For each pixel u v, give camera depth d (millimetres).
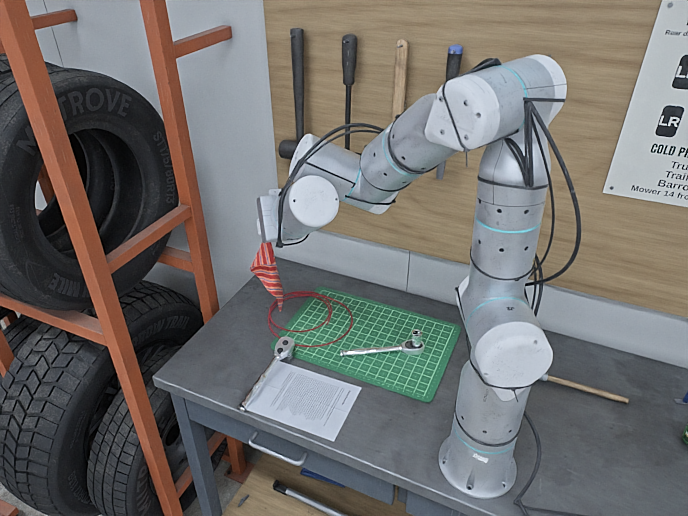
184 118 1340
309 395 1307
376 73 1304
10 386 1536
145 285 1829
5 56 1304
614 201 1219
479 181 846
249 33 1420
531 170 769
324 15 1286
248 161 1648
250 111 1548
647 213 1202
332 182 1050
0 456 1547
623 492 1095
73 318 1371
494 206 829
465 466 1078
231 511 1783
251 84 1499
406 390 1314
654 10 1011
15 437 1506
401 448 1182
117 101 1322
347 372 1365
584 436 1204
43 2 1674
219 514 1760
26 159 1142
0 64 1259
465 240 1437
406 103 1311
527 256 874
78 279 1331
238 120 1583
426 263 1556
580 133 1175
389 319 1530
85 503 1699
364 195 1062
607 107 1127
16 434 1505
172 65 1261
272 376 1360
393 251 1585
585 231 1283
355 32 1275
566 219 1288
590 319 1421
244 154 1640
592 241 1289
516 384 909
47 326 1604
